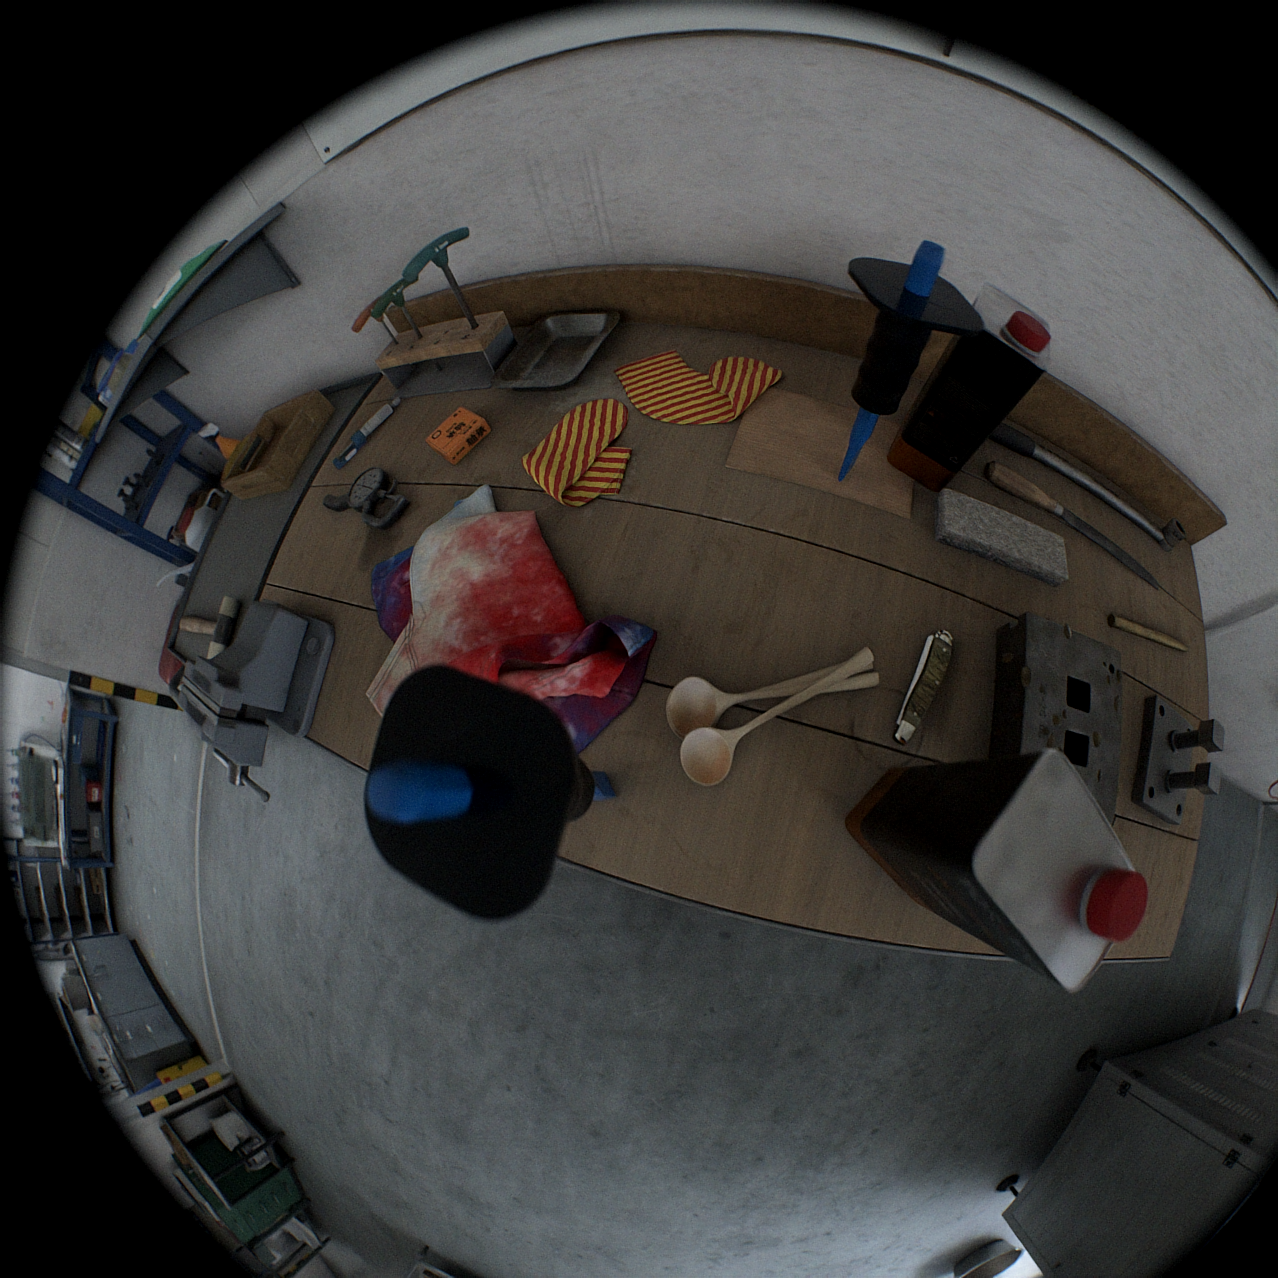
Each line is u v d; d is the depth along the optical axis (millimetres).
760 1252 892
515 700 133
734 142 158
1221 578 384
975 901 168
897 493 369
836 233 250
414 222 216
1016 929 143
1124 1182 372
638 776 343
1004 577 360
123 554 498
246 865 1151
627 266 329
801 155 162
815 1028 1069
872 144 129
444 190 180
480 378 409
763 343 406
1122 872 129
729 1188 971
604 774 331
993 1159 927
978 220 170
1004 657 332
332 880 1146
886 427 381
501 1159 986
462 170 158
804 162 170
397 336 357
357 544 383
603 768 344
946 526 341
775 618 357
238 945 1094
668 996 1094
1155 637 337
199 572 452
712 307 375
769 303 353
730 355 403
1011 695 315
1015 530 340
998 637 347
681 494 375
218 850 1160
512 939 1122
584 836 337
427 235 246
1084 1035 998
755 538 367
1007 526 341
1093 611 354
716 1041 1071
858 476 372
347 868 1152
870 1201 931
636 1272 864
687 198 236
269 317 273
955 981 1072
